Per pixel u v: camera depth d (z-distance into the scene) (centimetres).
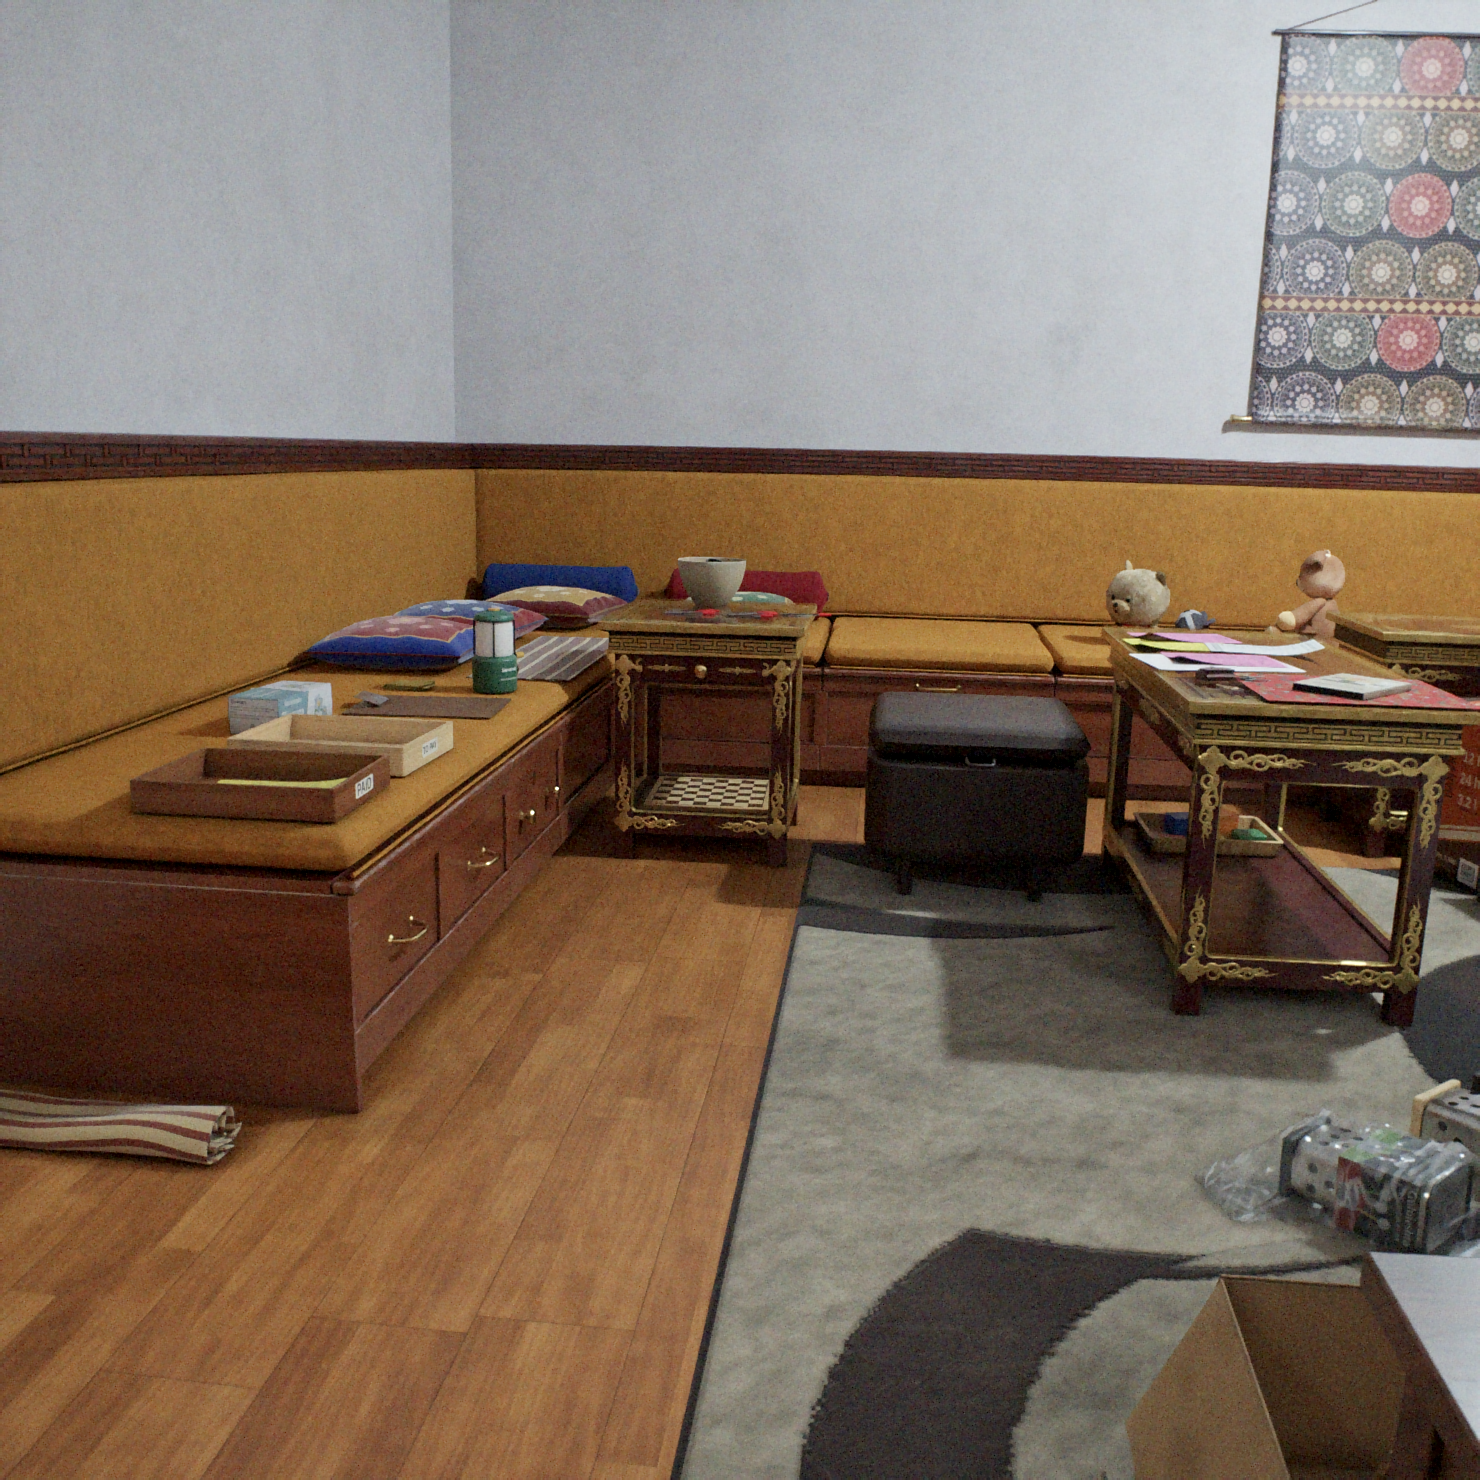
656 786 365.5
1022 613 474.4
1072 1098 217.5
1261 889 290.6
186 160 298.8
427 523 436.6
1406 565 456.5
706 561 358.1
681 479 478.0
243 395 332.1
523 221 476.5
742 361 478.2
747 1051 234.7
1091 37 444.1
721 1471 135.1
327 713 282.1
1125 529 464.6
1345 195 443.8
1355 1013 252.7
